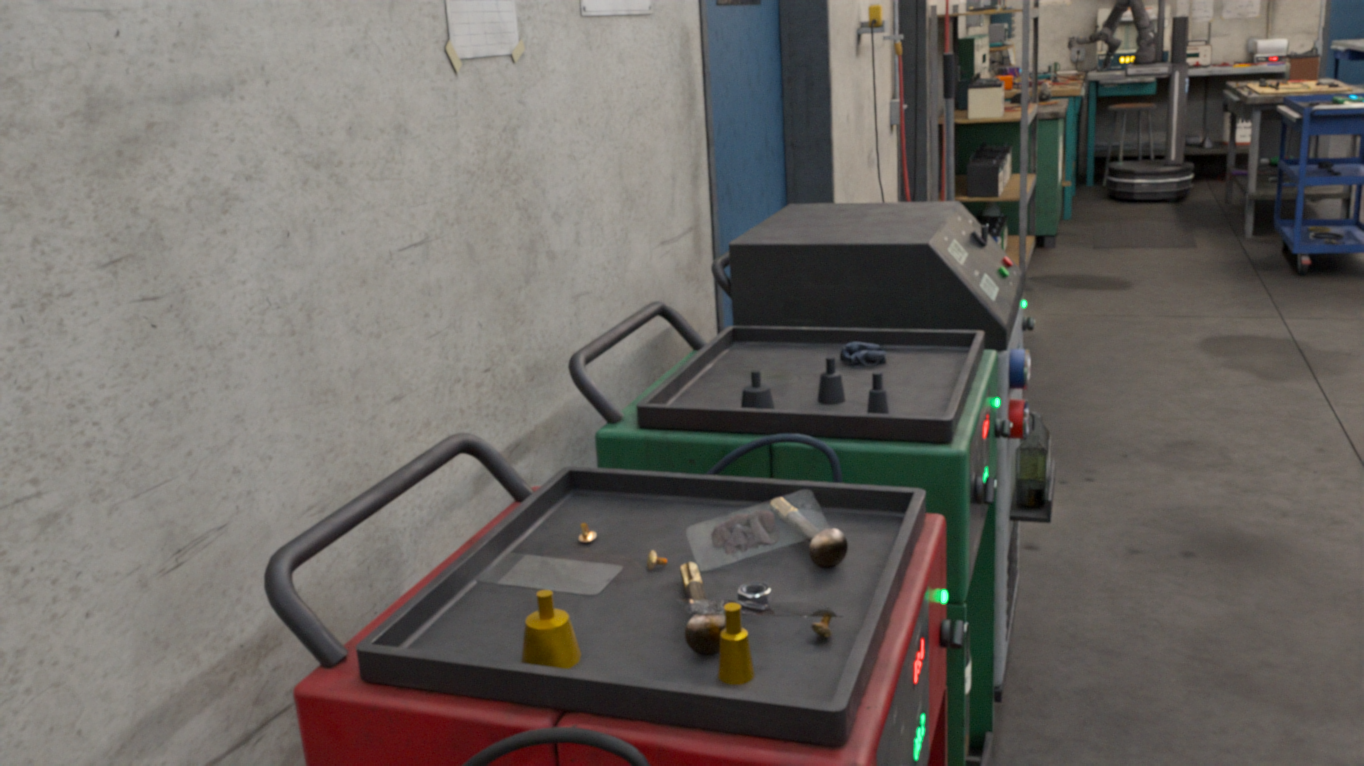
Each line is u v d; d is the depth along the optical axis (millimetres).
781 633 1084
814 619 1106
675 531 1321
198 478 1245
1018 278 2517
